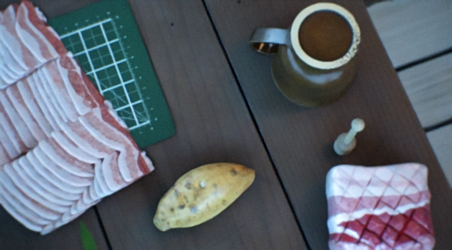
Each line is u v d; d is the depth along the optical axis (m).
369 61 0.923
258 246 0.878
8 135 0.884
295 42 0.817
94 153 0.876
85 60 0.922
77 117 0.889
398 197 0.830
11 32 0.912
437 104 1.219
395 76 0.919
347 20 0.823
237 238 0.880
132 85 0.916
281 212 0.886
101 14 0.934
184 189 0.846
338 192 0.834
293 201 0.889
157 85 0.915
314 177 0.894
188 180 0.849
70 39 0.928
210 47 0.927
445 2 1.254
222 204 0.854
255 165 0.897
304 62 0.850
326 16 0.825
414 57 1.235
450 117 1.215
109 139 0.887
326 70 0.848
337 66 0.811
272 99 0.914
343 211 0.829
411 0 1.255
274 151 0.901
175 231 0.882
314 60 0.813
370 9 1.252
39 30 0.922
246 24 0.933
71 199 0.868
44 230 0.859
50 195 0.860
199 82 0.918
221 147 0.902
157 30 0.932
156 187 0.893
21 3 0.940
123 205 0.889
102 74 0.919
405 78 1.228
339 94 0.901
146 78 0.917
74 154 0.870
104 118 0.898
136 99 0.912
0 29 0.908
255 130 0.906
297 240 0.879
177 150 0.902
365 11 0.936
